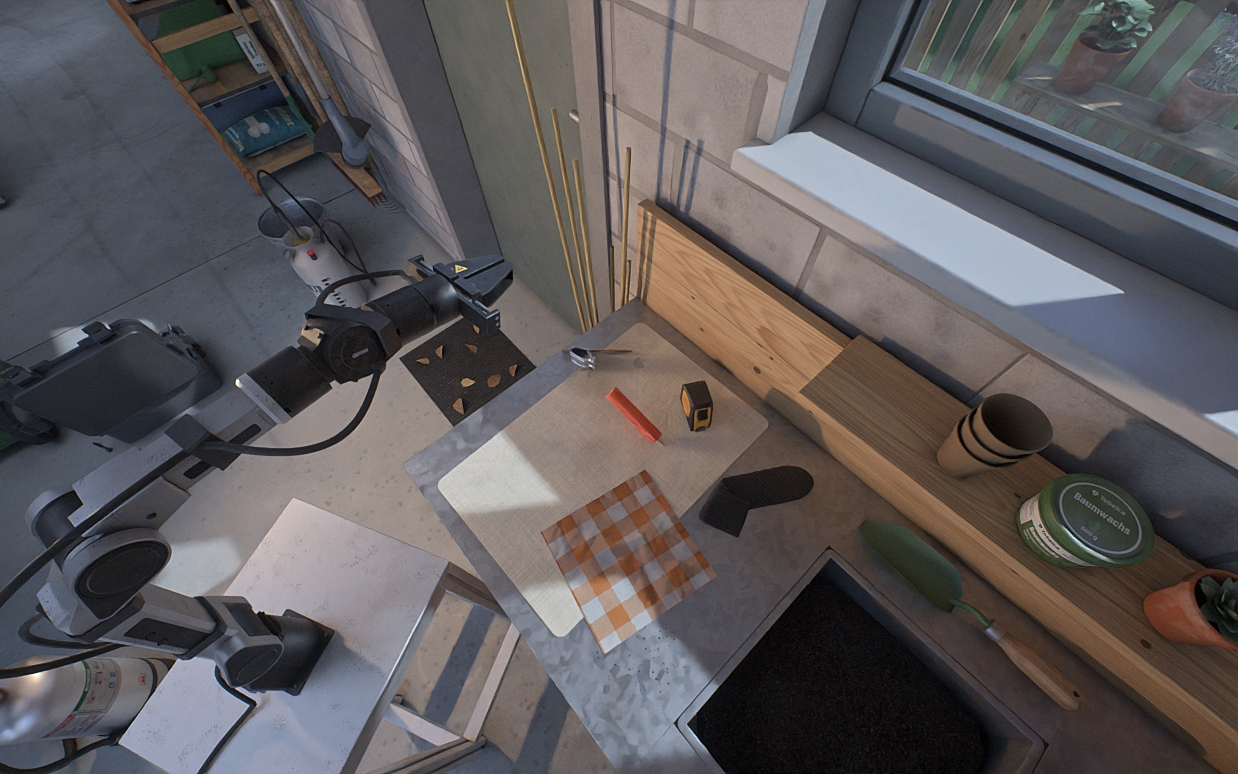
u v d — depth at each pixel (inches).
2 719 42.03
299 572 30.52
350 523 32.02
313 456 71.45
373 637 28.49
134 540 15.42
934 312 22.78
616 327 39.38
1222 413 15.99
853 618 30.28
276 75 82.60
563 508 31.76
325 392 19.36
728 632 27.84
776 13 20.17
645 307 40.36
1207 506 18.86
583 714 26.06
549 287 79.14
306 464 70.83
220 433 17.01
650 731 25.58
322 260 75.49
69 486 16.07
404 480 69.07
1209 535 19.43
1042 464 21.87
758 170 23.64
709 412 32.65
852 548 29.98
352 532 31.70
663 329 39.12
